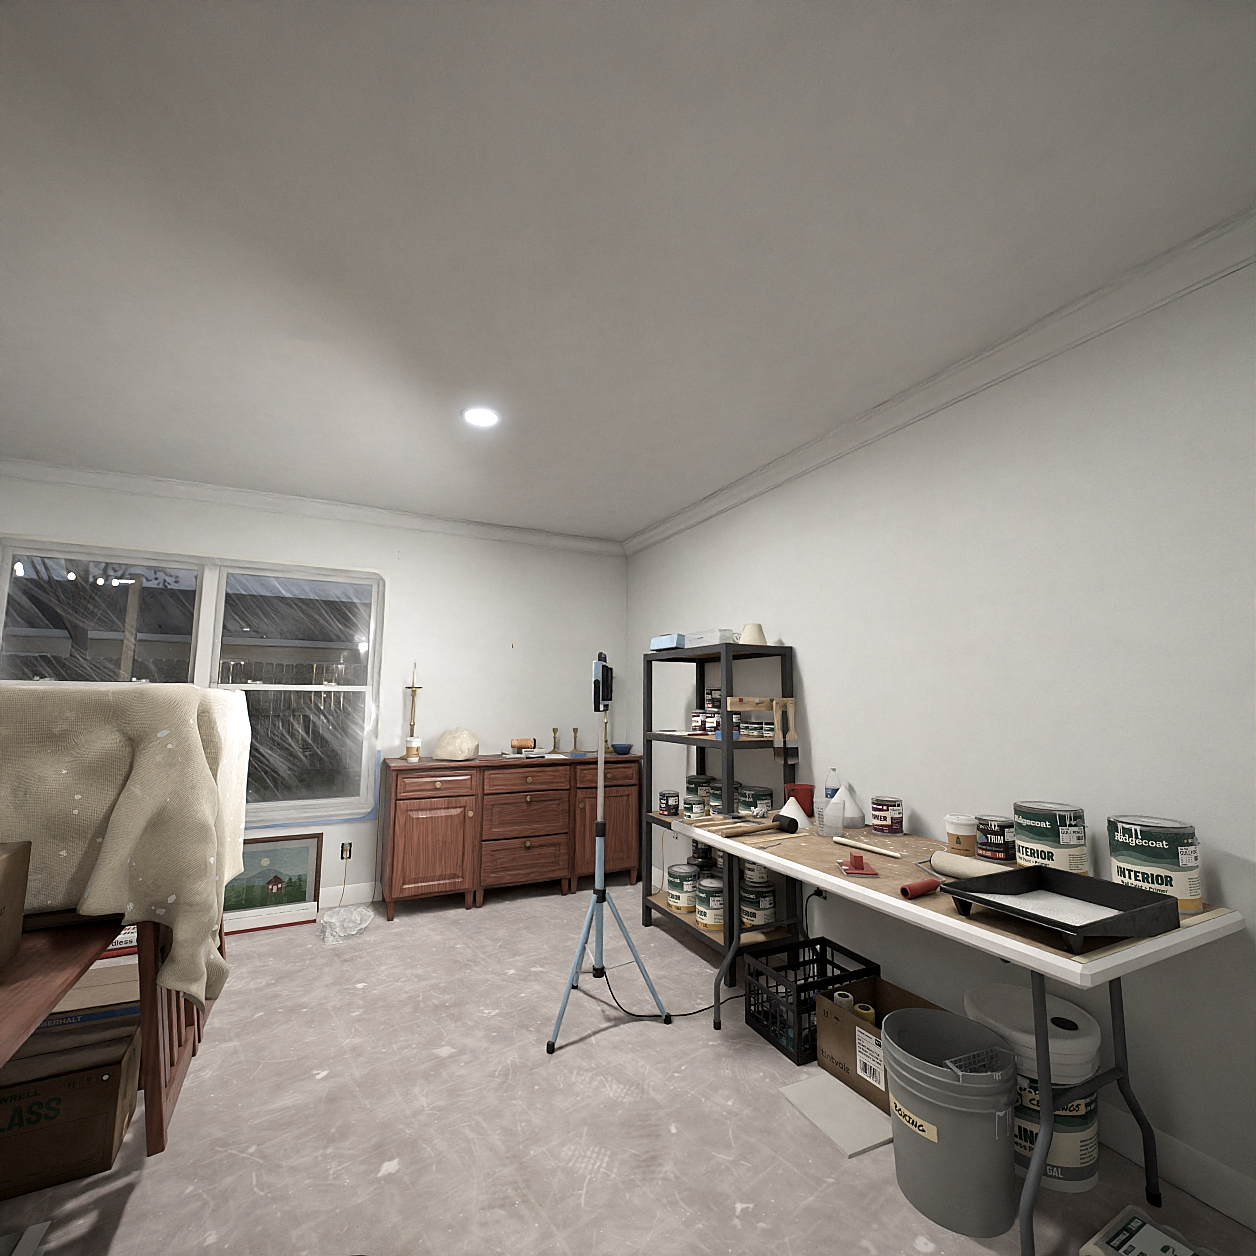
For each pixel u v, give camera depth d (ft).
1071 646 5.976
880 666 8.039
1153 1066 5.209
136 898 3.977
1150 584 5.425
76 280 5.671
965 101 3.919
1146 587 5.451
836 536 8.885
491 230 5.028
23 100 3.960
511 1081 6.291
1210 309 5.156
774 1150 5.353
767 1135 5.537
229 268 5.497
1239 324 4.982
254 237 5.124
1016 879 5.000
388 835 11.007
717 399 7.817
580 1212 4.689
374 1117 5.735
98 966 8.893
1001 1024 5.217
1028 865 5.512
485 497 11.686
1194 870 4.652
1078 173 4.444
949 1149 4.583
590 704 14.423
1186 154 4.284
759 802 9.280
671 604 13.127
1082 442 5.992
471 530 13.379
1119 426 5.714
